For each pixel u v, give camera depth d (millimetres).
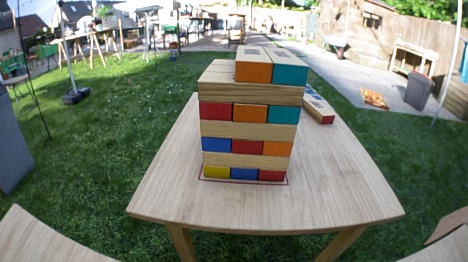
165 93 1960
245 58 295
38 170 851
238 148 363
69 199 736
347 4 4124
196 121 623
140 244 614
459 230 69
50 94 2100
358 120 1518
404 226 579
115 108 1649
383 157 1051
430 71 2730
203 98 318
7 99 635
